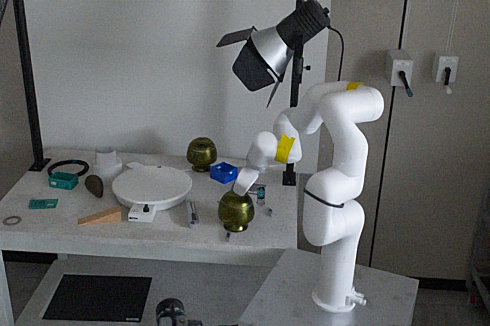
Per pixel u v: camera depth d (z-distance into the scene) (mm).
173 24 2483
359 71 2587
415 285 1778
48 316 2421
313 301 1693
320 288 1674
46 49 2569
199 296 2575
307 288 1753
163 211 2171
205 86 2584
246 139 2672
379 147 2728
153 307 2502
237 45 2499
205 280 2678
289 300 1701
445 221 2861
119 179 2274
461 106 2617
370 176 2792
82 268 2739
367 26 2504
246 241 2004
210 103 2615
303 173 2719
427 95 2608
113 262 2787
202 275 2712
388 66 2488
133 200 2130
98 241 2015
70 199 2235
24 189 2297
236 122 2642
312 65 2509
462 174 2752
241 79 1903
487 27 2468
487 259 2931
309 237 1541
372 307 1682
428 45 2517
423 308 2881
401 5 2457
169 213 2159
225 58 2525
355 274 1821
